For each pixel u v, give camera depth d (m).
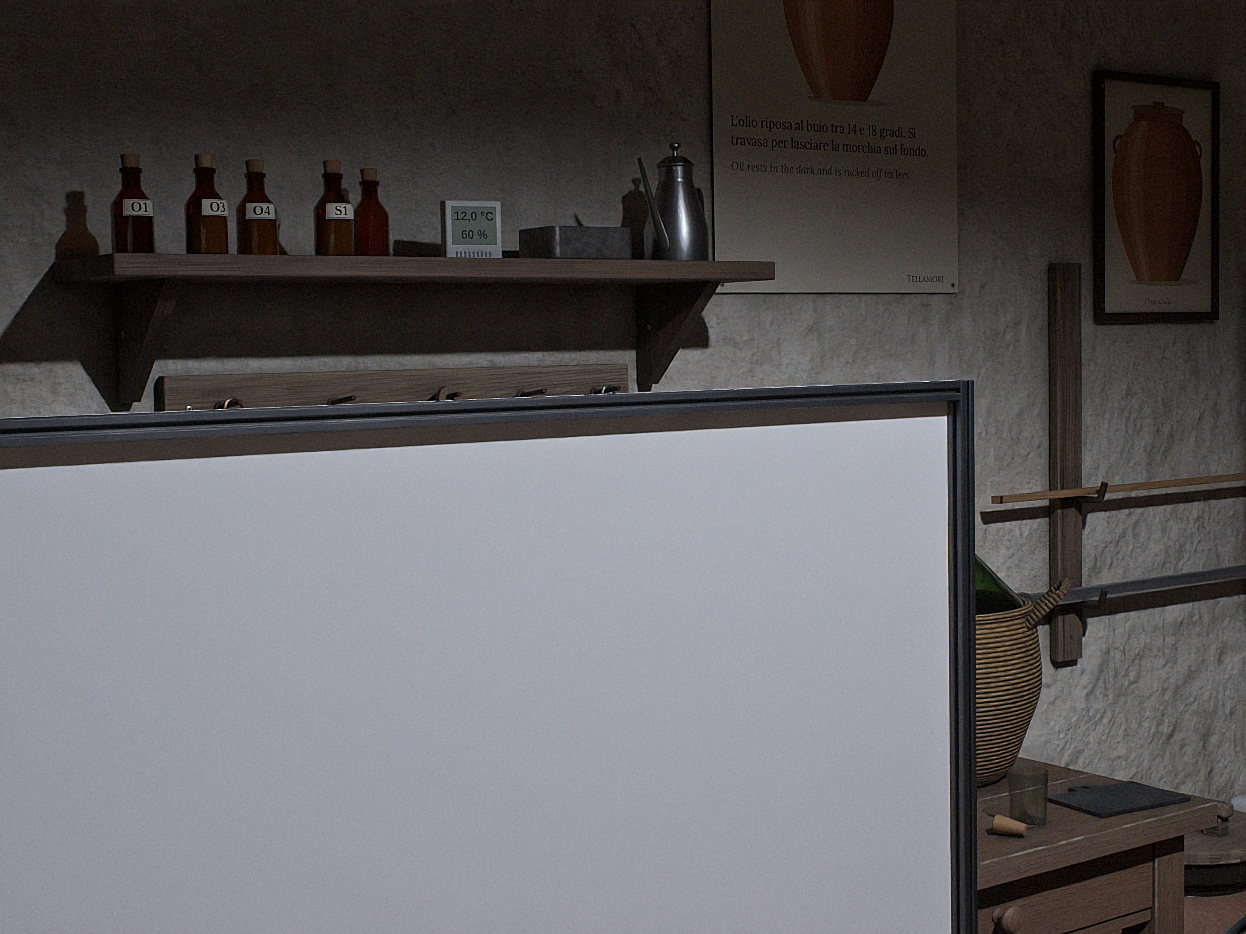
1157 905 2.411
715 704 1.680
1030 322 3.052
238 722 1.394
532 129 2.465
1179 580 3.203
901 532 1.815
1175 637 3.313
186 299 2.190
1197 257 3.285
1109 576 3.199
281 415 1.383
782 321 2.736
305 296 2.281
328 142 2.290
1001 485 3.030
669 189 2.443
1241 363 3.388
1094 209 3.124
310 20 2.269
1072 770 2.618
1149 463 3.248
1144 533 3.249
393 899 1.483
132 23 2.137
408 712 1.484
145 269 1.951
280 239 2.258
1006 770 2.536
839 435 1.758
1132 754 3.257
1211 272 3.310
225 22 2.204
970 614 1.853
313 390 2.268
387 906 1.480
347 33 2.299
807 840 1.757
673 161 2.443
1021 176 3.024
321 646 1.434
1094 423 3.158
